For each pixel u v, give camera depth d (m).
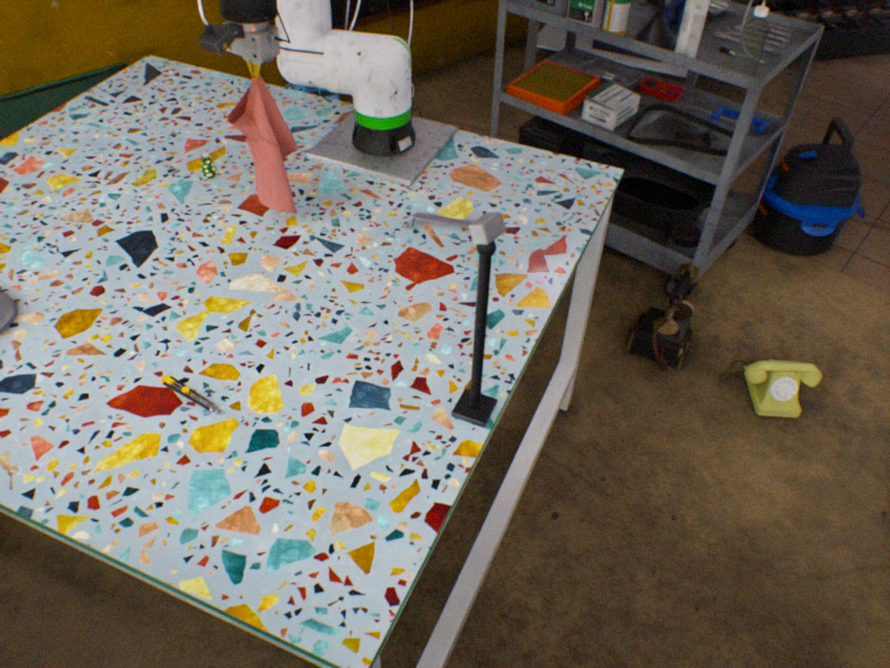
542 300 1.461
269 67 3.433
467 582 1.716
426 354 1.351
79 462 1.170
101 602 1.899
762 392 2.373
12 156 1.791
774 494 2.168
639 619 1.894
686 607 1.919
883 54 4.301
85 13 2.818
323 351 1.351
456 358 1.345
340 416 1.245
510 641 1.848
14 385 1.280
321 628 0.990
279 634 0.983
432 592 1.935
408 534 1.092
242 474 1.160
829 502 2.152
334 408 1.257
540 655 1.825
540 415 2.070
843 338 2.635
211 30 1.281
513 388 1.312
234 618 1.007
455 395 1.283
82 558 1.984
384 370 1.321
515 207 1.681
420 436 1.219
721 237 2.707
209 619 1.873
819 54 4.212
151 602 1.901
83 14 2.815
